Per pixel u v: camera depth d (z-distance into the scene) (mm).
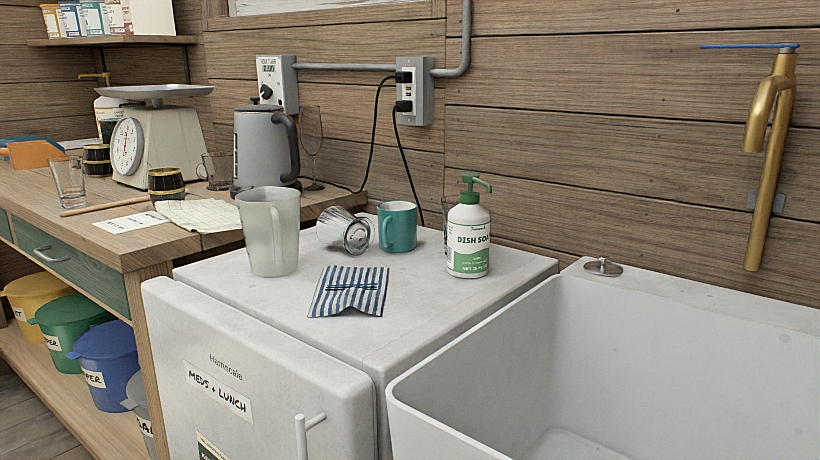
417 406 695
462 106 1192
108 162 1598
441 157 1260
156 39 1683
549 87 1051
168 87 1613
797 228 848
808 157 817
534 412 978
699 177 919
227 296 921
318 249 1135
